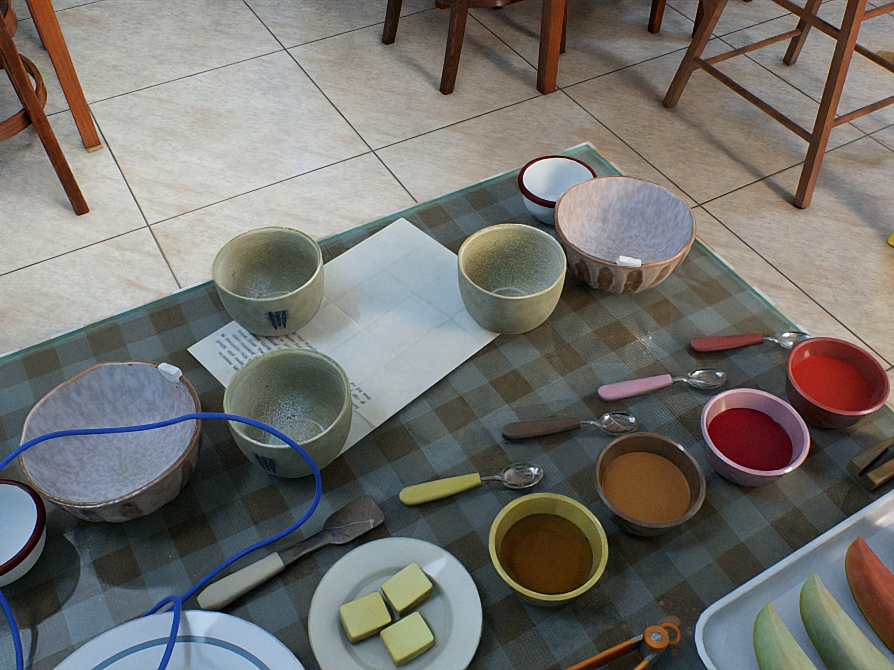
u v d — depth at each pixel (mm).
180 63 2527
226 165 2192
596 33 2655
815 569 595
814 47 2606
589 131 2299
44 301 1861
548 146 2252
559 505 596
